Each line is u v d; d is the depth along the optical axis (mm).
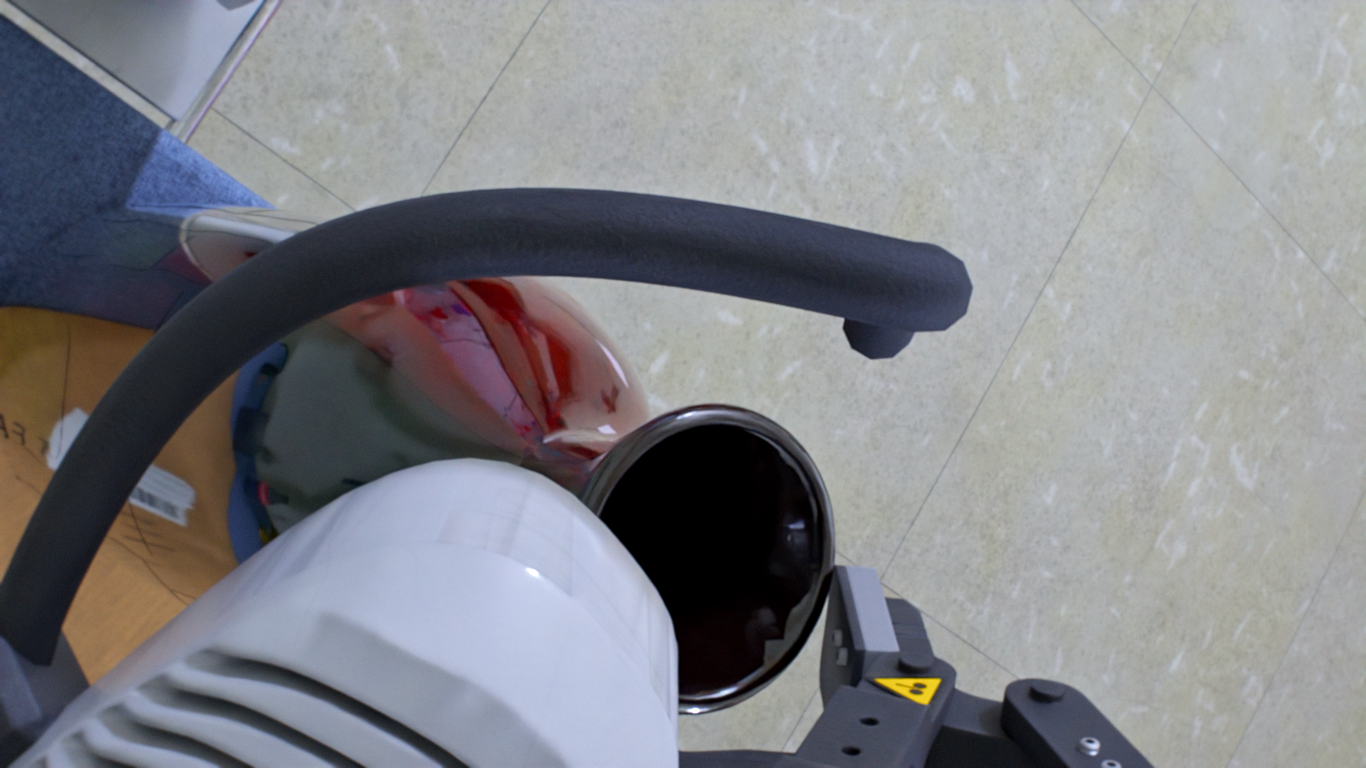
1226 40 1891
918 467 1741
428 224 101
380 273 101
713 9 1561
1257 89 1925
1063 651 1873
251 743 90
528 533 96
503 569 91
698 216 100
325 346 322
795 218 101
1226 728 2030
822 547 280
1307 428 2035
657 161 1552
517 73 1474
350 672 89
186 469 345
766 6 1589
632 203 100
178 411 105
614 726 92
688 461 285
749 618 284
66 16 554
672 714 97
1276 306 1981
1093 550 1877
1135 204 1847
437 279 103
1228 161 1913
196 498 341
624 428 328
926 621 1771
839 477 1694
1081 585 1874
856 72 1647
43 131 537
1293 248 1985
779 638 279
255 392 326
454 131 1453
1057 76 1772
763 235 99
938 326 101
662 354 1579
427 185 1447
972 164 1729
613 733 92
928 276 99
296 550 100
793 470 277
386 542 93
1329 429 2057
